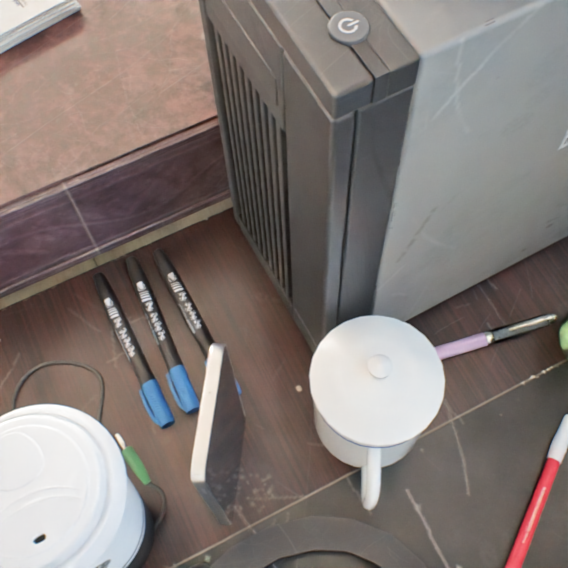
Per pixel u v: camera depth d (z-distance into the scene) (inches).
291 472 21.64
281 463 21.76
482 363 22.90
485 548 20.64
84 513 14.62
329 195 14.16
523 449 21.77
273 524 21.04
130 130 21.57
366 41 12.00
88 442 15.24
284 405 22.49
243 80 16.34
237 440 20.52
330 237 15.60
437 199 16.70
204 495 16.75
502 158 16.62
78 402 22.68
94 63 22.66
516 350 23.06
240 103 17.53
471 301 23.78
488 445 21.84
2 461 15.01
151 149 21.47
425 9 12.26
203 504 21.32
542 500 20.79
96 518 14.76
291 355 23.16
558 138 17.26
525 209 20.13
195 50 22.78
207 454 15.45
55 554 14.31
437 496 21.26
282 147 15.84
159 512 21.26
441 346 22.74
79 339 23.55
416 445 21.89
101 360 23.23
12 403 22.60
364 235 16.34
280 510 21.20
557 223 22.59
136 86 22.25
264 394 22.65
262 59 14.03
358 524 20.47
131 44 22.94
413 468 21.61
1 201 20.66
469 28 12.06
